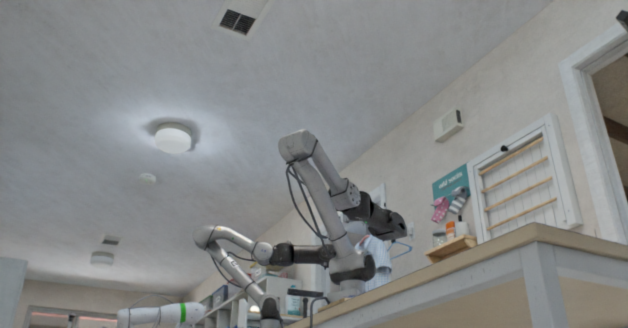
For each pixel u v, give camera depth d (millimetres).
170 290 7388
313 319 1362
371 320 1157
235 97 3360
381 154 3776
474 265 923
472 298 1137
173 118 3566
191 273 6689
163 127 3594
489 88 2929
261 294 1807
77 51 2960
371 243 2976
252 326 4014
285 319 4046
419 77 3195
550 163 2389
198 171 4246
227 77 3179
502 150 2626
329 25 2796
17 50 2949
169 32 2832
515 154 2599
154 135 3756
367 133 3758
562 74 2484
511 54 2835
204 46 2933
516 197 2574
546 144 2432
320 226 4337
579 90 2396
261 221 5188
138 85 3240
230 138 3801
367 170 3899
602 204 2159
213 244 1904
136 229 5344
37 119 3561
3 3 2639
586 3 2470
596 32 2384
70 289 7041
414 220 3265
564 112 2443
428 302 1016
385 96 3364
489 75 2953
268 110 3492
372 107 3472
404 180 3454
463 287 934
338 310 1265
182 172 4259
